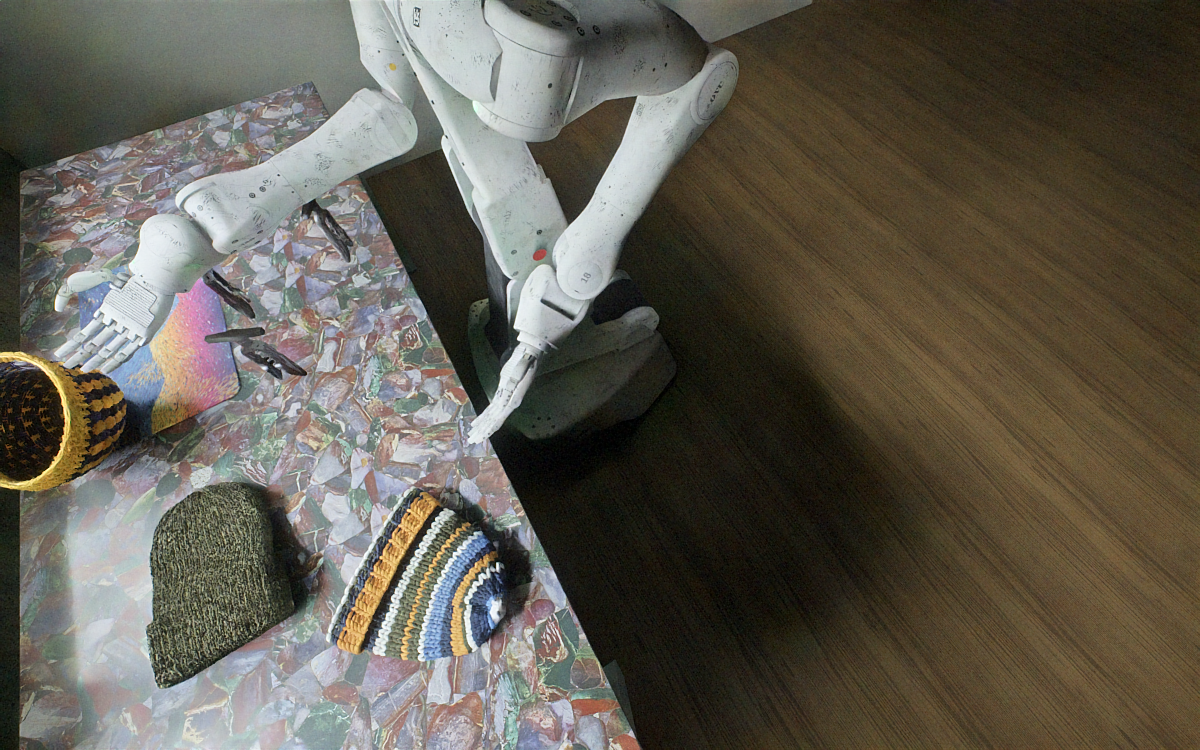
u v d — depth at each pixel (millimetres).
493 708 639
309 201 867
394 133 794
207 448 814
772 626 1383
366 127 763
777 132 2434
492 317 1193
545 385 1344
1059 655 1345
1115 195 2209
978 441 1646
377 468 796
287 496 775
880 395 1731
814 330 1865
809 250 2059
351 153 771
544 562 726
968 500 1551
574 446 1426
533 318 712
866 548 1483
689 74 536
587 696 645
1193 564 1457
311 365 890
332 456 806
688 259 2038
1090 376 1764
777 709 1289
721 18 2727
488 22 399
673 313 1906
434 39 417
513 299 1019
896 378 1763
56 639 680
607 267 691
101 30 1450
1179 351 1813
